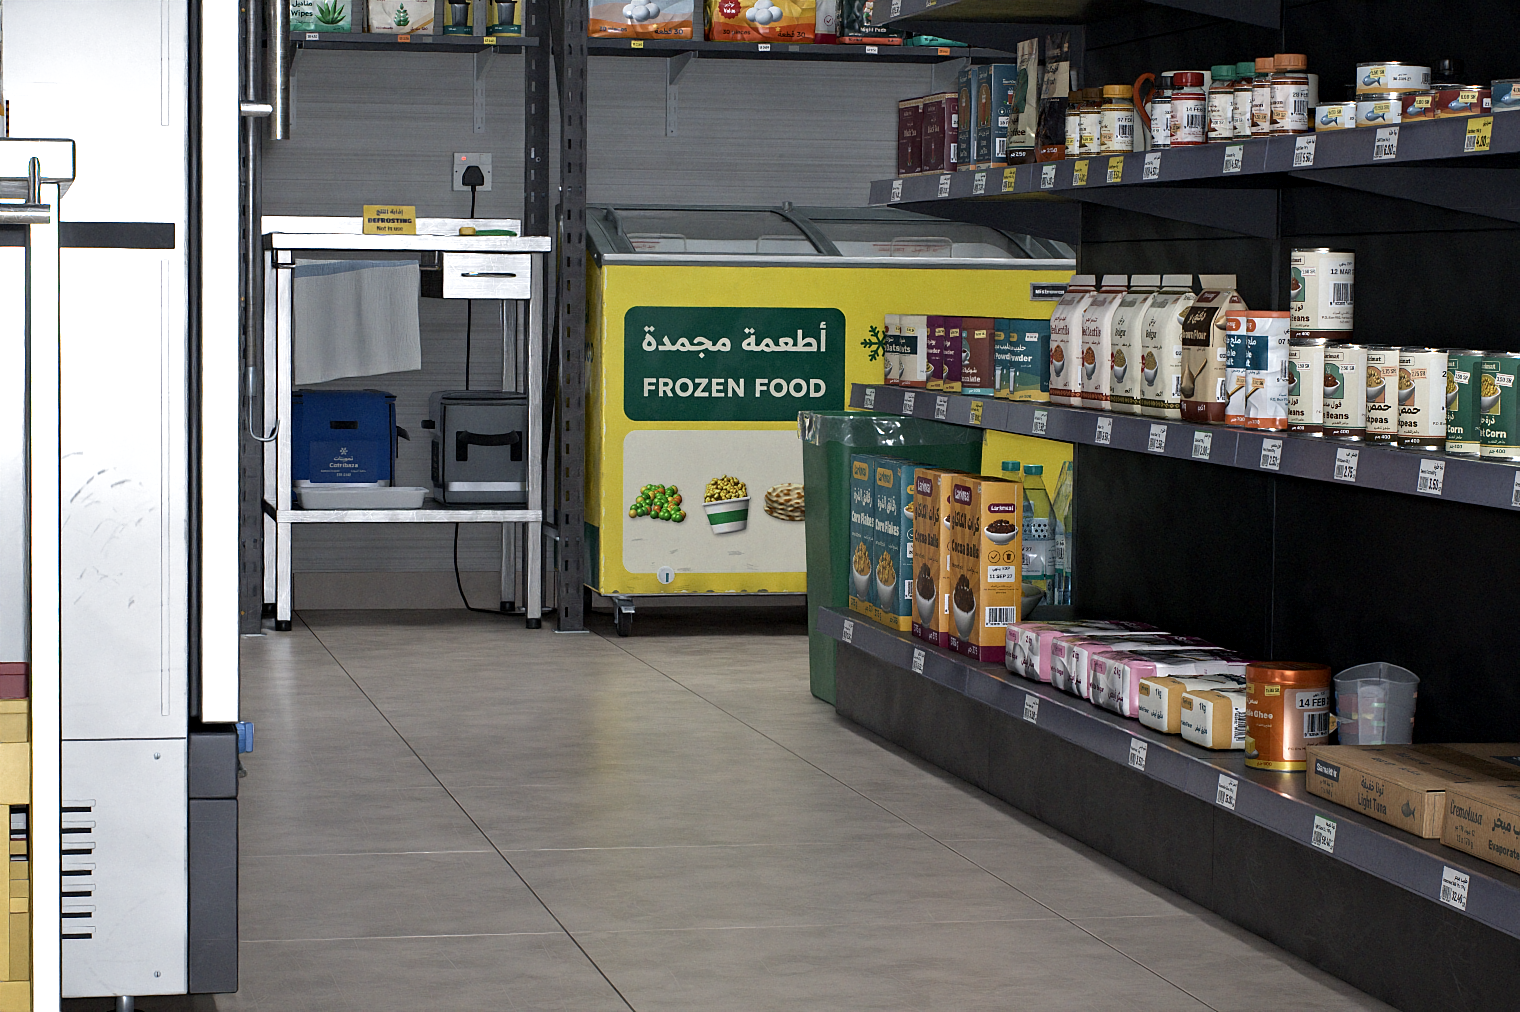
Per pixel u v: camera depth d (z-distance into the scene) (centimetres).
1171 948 406.2
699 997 375.6
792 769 552.8
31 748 281.0
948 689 547.8
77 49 346.1
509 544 811.7
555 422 811.5
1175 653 473.8
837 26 804.5
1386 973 373.5
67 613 349.4
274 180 805.0
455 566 817.8
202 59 348.9
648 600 828.3
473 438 774.5
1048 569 642.2
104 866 351.7
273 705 629.0
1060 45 530.8
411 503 767.6
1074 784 483.0
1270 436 413.5
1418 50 475.5
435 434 795.0
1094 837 474.1
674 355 751.3
